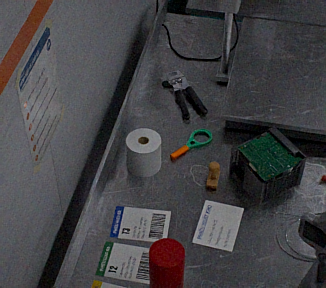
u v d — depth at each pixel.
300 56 2.200
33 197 1.597
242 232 1.827
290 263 1.763
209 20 2.447
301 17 2.591
